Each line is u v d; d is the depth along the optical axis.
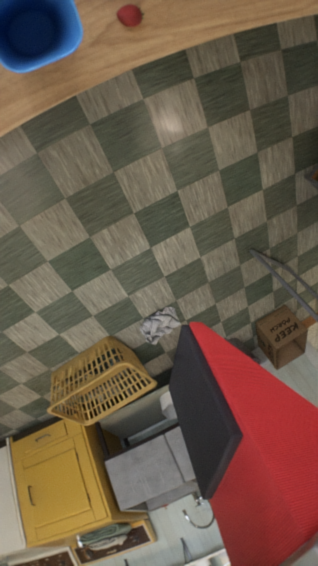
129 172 1.274
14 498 1.850
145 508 2.012
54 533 1.616
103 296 1.671
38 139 1.044
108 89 1.018
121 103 1.071
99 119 1.082
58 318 1.649
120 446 2.507
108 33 0.254
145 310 1.867
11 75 0.248
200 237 1.659
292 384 2.464
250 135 1.356
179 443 1.890
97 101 1.034
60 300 1.576
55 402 1.711
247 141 1.373
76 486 1.784
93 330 1.811
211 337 0.066
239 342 2.436
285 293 2.350
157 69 1.026
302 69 1.199
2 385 1.824
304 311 2.680
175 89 1.102
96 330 1.821
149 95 1.086
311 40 1.108
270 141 1.415
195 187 1.443
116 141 1.165
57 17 0.205
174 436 1.930
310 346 2.595
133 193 1.347
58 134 1.061
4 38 0.206
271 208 1.713
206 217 1.586
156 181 1.349
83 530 1.596
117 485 1.819
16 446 2.110
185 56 1.023
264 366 2.645
